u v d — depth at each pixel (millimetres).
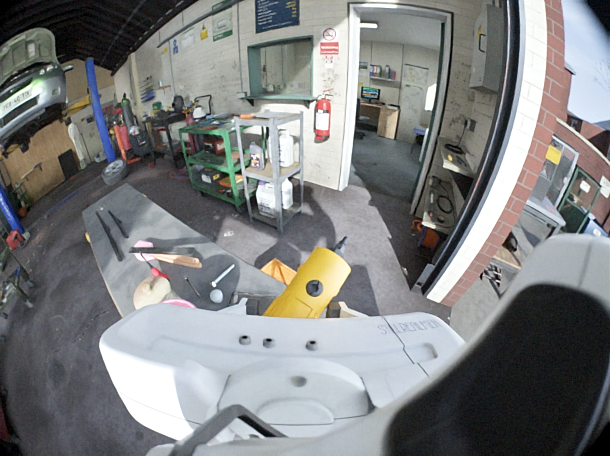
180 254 528
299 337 99
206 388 53
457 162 907
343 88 1669
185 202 2248
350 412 60
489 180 675
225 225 1903
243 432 60
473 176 809
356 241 1717
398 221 1921
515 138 499
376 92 4218
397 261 1528
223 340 90
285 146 1529
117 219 734
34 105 831
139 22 1931
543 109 334
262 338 96
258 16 1510
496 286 1215
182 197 2342
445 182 1563
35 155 2641
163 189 2549
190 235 673
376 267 1493
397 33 2591
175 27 2013
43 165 3038
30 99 755
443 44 1042
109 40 2226
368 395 61
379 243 1691
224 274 537
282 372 58
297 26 1447
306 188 2411
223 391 59
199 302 475
